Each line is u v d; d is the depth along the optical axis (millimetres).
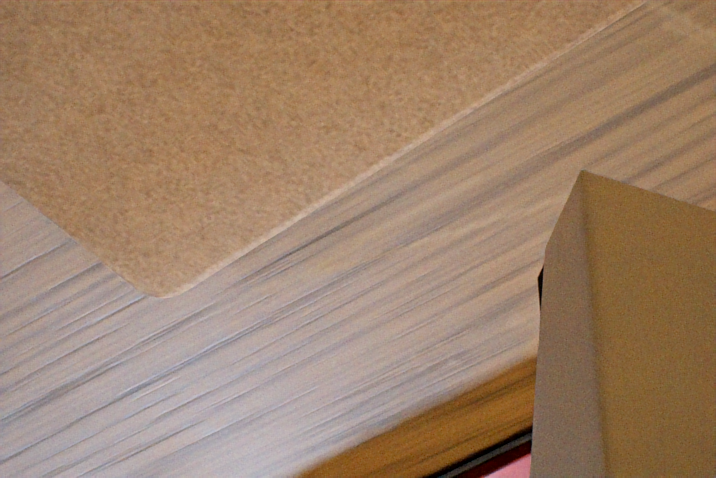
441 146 269
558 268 98
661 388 80
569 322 90
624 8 244
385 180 274
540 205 277
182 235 269
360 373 300
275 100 254
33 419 307
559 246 100
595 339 83
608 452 74
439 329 294
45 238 280
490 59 249
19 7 245
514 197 276
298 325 293
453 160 271
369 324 293
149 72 251
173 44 248
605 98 264
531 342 296
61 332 293
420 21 245
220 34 247
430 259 284
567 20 245
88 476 316
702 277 93
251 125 257
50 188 264
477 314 292
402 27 246
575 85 262
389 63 250
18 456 313
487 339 295
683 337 86
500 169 272
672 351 84
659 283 91
